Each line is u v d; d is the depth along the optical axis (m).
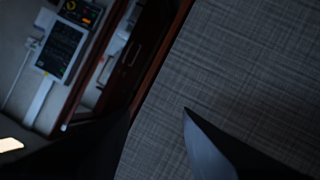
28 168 0.074
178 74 0.255
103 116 3.243
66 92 2.164
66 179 0.073
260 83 0.243
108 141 0.106
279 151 0.238
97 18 2.073
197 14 0.254
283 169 0.079
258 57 0.244
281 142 0.238
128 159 0.260
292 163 0.236
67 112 2.276
